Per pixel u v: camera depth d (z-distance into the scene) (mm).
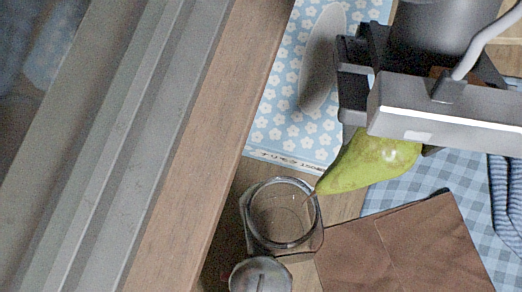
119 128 384
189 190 424
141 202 401
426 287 558
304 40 597
